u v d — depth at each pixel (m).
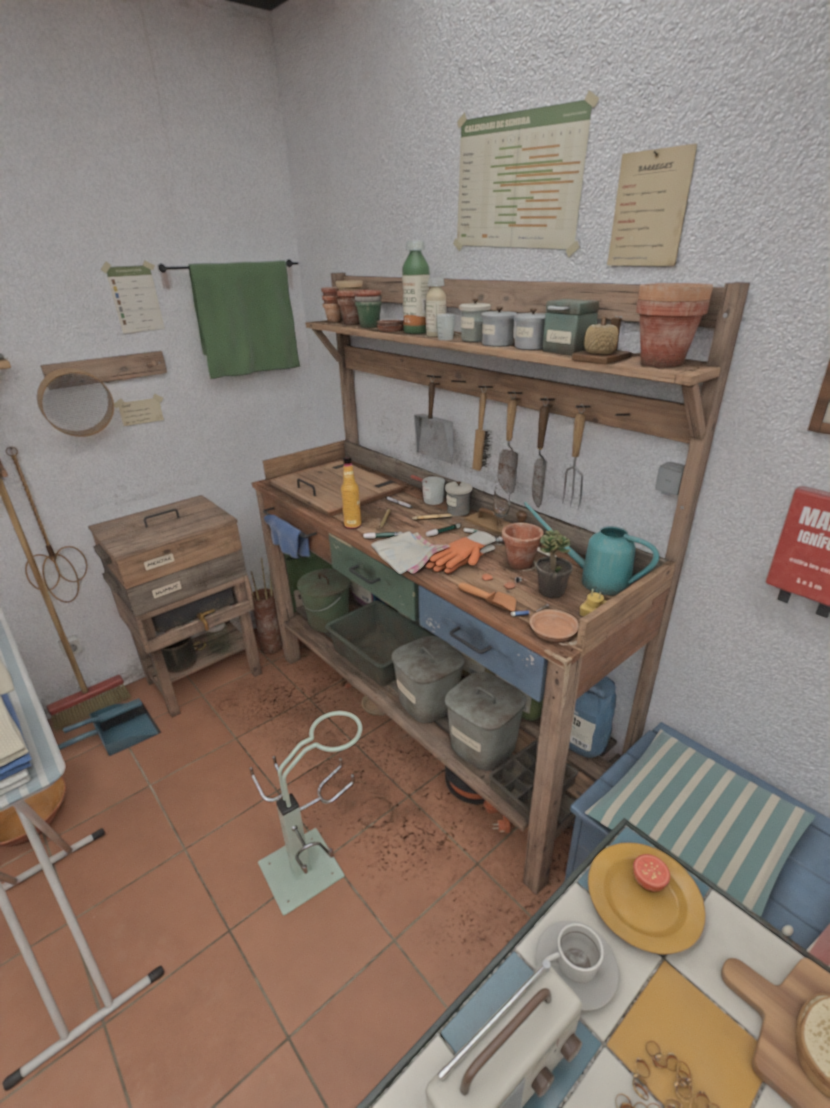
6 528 1.985
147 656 2.432
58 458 2.013
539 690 1.308
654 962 0.846
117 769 2.086
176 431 2.249
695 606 1.499
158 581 2.046
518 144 1.433
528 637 1.290
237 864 1.753
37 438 1.951
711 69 1.088
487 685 1.775
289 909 1.623
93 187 1.808
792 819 1.286
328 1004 1.423
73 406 1.987
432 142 1.632
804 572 1.233
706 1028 0.774
